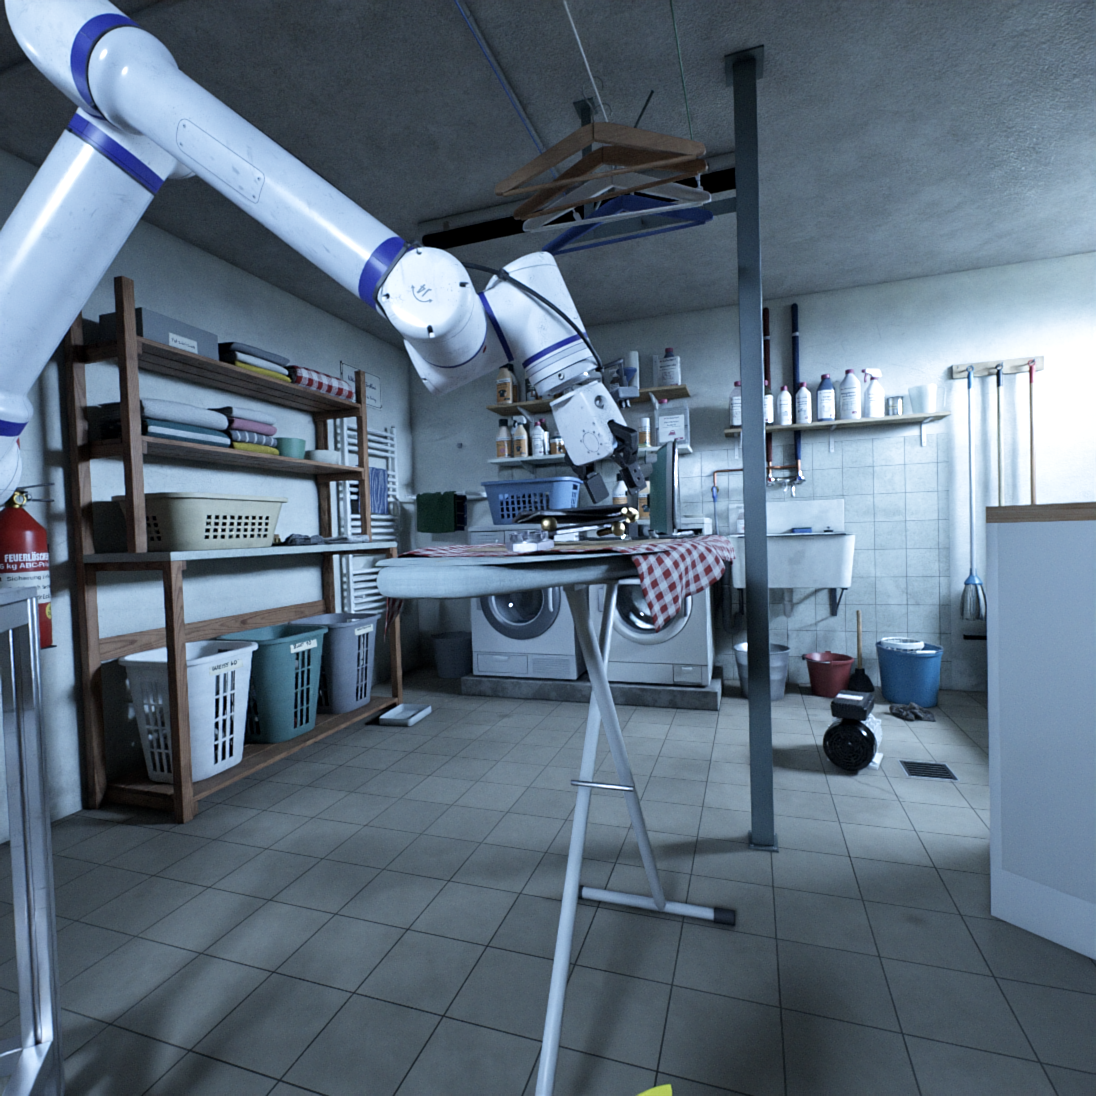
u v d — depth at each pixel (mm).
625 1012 1129
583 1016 1123
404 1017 1135
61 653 2034
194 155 697
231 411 2431
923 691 2876
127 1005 1187
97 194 838
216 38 1514
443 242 2425
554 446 3617
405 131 1885
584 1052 1045
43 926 934
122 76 687
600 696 908
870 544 3278
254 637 2714
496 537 3314
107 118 723
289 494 3058
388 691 3537
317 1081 1007
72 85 708
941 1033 1060
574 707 3091
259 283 2901
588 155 1284
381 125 1854
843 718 2245
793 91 1767
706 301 3392
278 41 1529
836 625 3347
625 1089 974
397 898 1509
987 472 3093
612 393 889
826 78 1720
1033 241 2785
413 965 1271
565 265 2873
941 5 1488
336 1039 1090
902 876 1530
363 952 1316
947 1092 950
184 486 2491
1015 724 1317
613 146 1263
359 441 3157
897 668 2936
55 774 2008
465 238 2397
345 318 3468
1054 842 1269
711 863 1618
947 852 1634
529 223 1407
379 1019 1132
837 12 1498
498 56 1601
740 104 1641
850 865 1587
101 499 2171
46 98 1696
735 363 3471
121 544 2236
